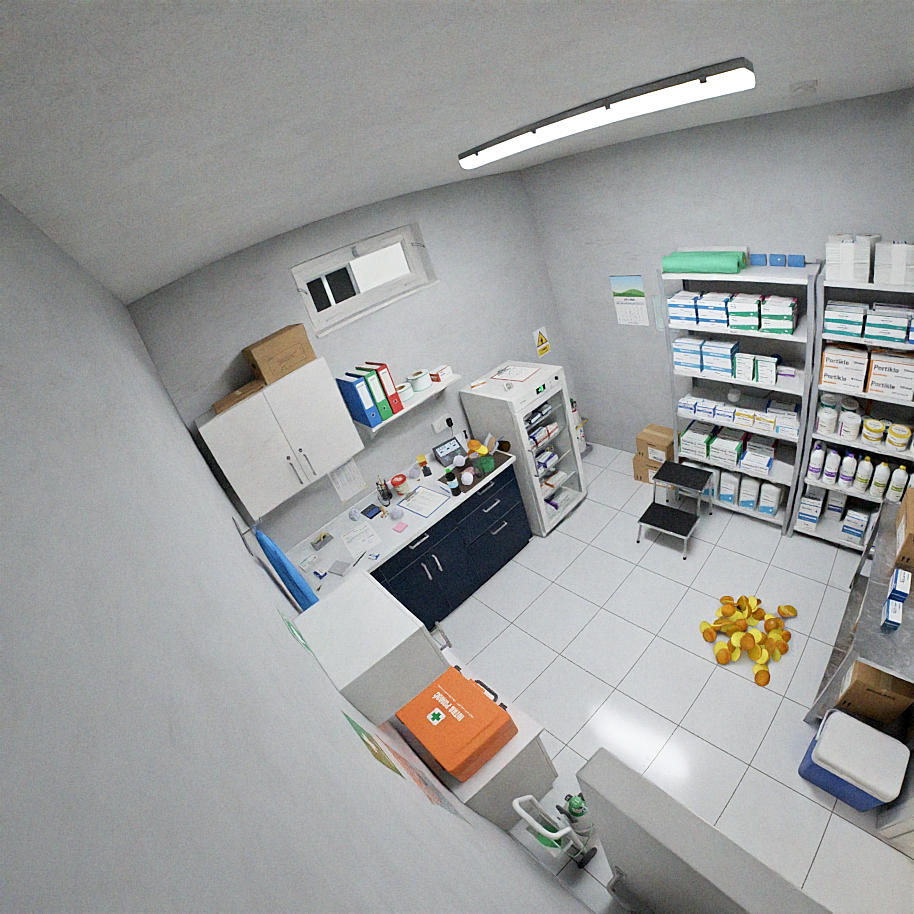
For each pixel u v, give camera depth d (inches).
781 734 60.65
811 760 48.80
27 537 6.13
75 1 6.72
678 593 101.25
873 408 79.25
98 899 2.72
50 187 15.06
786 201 73.04
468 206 117.32
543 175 120.66
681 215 96.17
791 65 31.05
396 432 120.14
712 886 8.14
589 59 26.70
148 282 59.76
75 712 4.62
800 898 6.78
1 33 6.30
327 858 8.14
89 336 22.07
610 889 28.52
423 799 27.70
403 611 45.62
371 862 10.03
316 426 92.55
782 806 49.90
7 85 7.92
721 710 70.72
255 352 80.52
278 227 75.26
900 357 60.73
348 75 20.03
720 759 62.17
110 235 27.63
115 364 28.07
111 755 4.71
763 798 52.51
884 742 42.93
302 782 11.38
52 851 2.70
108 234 27.11
